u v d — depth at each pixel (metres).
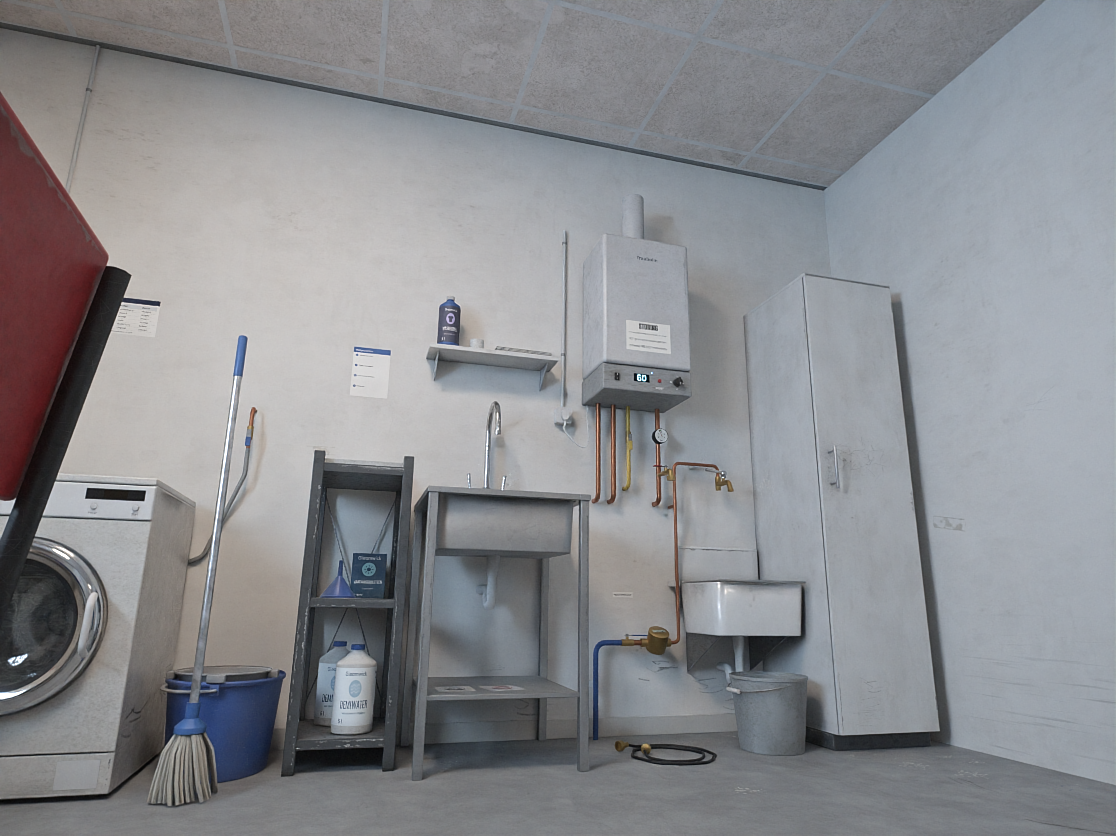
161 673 2.259
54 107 2.777
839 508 2.765
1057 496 2.391
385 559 2.570
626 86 3.056
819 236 3.724
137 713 2.030
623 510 3.045
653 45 2.829
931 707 2.668
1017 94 2.677
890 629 2.699
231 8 2.680
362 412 2.831
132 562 1.967
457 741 2.628
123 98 2.862
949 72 2.950
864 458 2.855
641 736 2.799
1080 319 2.365
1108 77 2.341
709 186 3.597
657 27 2.738
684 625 2.998
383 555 2.572
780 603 2.746
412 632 2.643
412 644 2.633
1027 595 2.467
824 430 2.832
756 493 3.214
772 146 3.443
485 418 2.969
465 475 2.888
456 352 2.869
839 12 2.658
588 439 3.017
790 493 2.961
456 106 3.196
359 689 2.252
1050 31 2.564
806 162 3.564
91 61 2.861
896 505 2.844
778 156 3.519
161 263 2.750
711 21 2.708
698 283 3.436
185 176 2.857
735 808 1.836
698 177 3.591
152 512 2.010
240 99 3.001
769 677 2.769
